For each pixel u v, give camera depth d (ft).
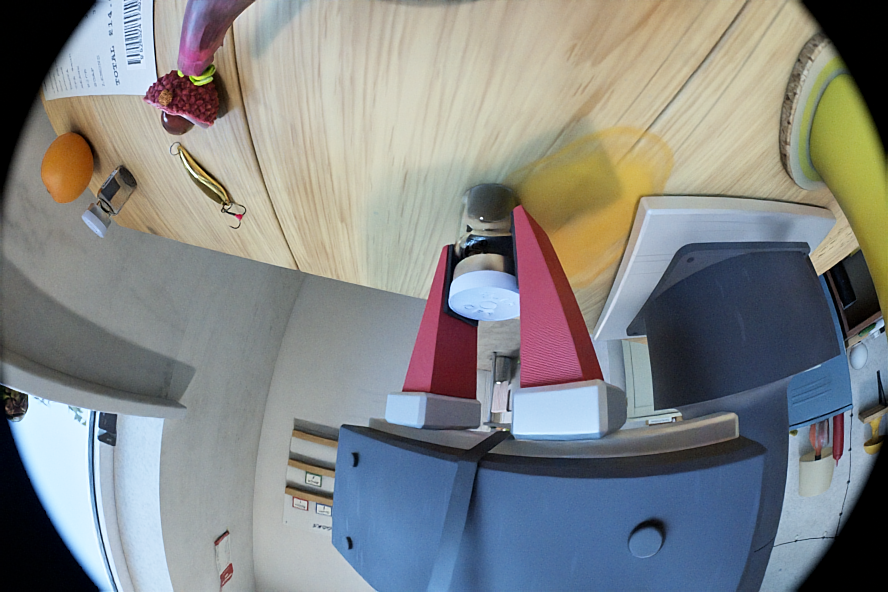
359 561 0.181
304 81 0.198
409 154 0.298
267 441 2.262
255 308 2.058
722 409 0.247
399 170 0.323
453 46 0.171
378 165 0.317
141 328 0.686
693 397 0.280
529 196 0.337
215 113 0.183
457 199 0.363
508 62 0.180
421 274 0.569
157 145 0.215
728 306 0.257
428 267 0.540
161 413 0.713
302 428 2.453
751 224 0.210
